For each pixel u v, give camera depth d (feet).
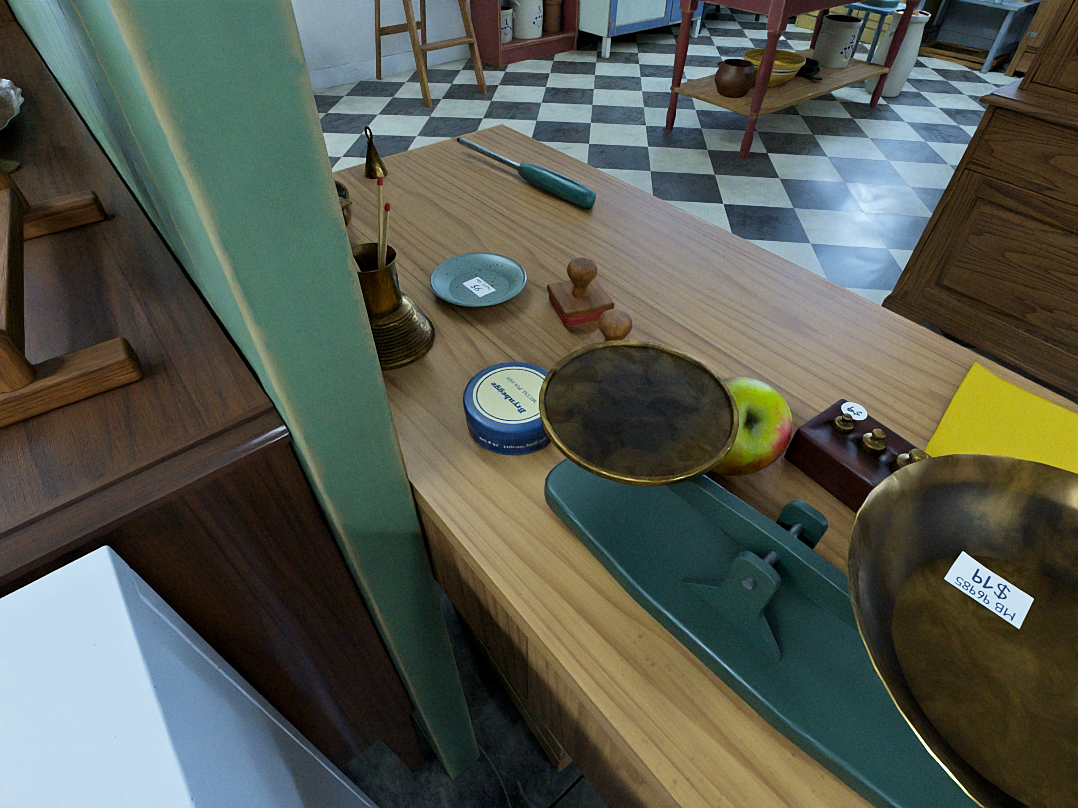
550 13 13.210
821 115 10.806
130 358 1.120
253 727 1.134
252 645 1.519
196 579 1.259
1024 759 0.661
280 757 1.211
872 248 7.312
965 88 12.242
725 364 1.704
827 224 7.747
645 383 1.134
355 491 1.263
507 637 1.359
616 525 1.209
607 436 1.035
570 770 3.218
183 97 0.664
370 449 1.218
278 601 1.486
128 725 0.695
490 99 11.227
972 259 5.129
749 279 2.027
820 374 1.676
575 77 12.289
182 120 0.677
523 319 1.851
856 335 1.808
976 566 0.841
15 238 1.326
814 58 10.672
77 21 0.936
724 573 1.132
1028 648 0.755
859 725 0.936
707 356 1.729
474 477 1.402
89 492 0.964
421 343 1.707
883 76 10.767
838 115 10.825
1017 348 5.160
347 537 1.337
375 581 1.519
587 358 1.186
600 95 11.450
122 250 1.519
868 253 7.223
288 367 0.971
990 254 4.999
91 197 1.588
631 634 1.131
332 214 0.868
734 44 14.458
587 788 3.156
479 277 1.992
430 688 2.188
